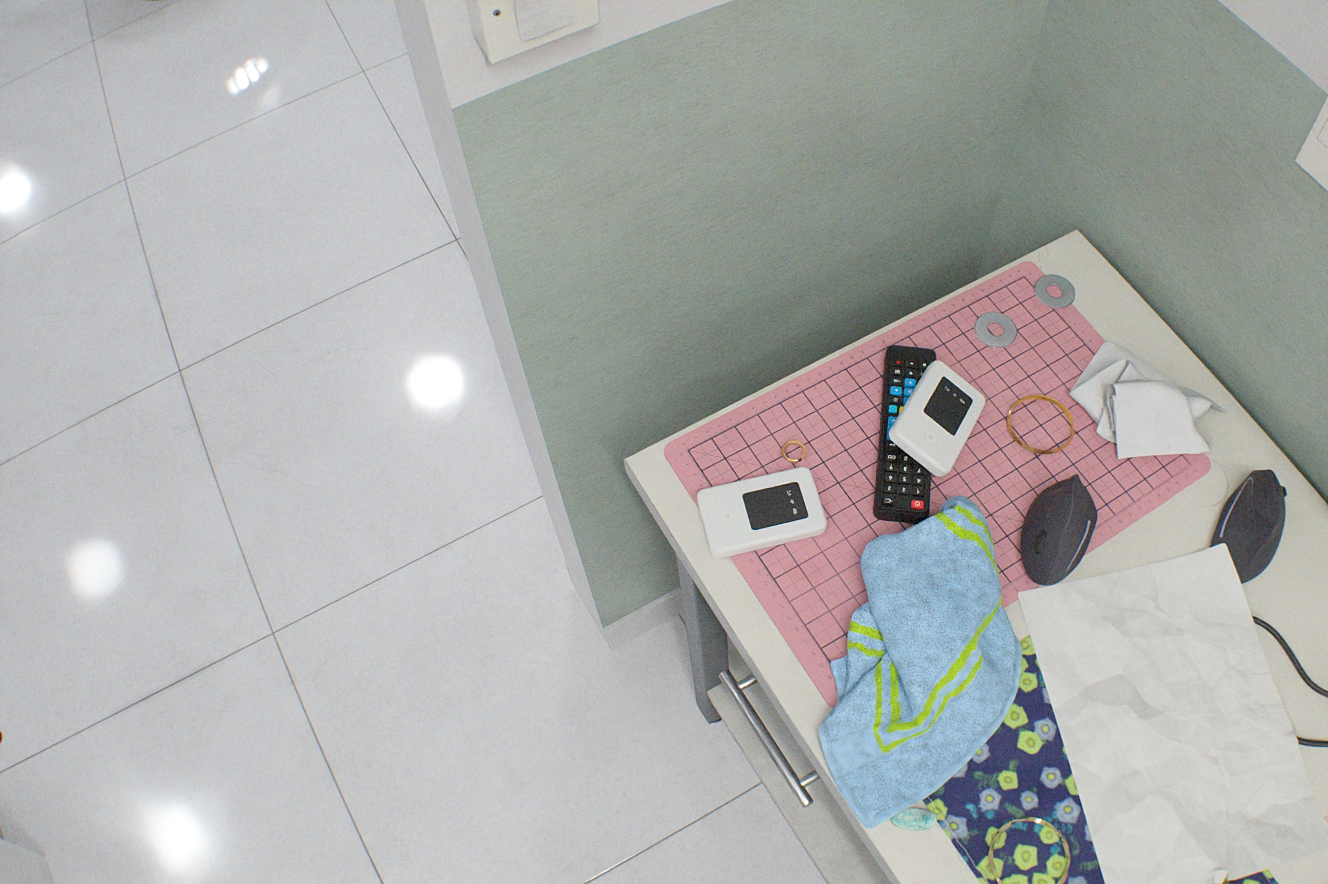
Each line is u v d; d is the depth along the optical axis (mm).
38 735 1619
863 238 1269
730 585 984
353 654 1743
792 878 1583
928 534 973
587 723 1702
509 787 1641
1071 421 1081
